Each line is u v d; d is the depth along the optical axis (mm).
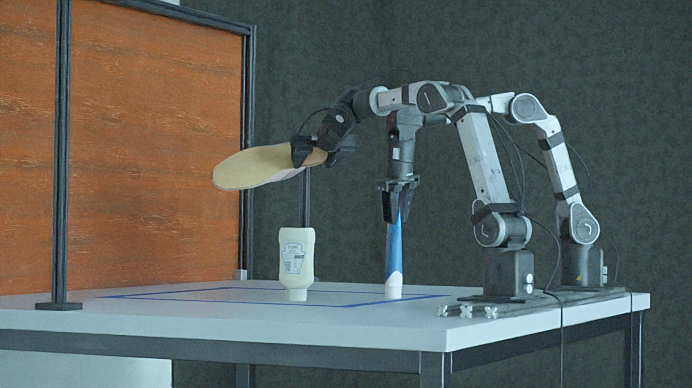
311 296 3223
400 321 2492
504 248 2752
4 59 3077
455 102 2838
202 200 3823
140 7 3492
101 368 4117
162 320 2532
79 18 3320
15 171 3114
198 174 3803
